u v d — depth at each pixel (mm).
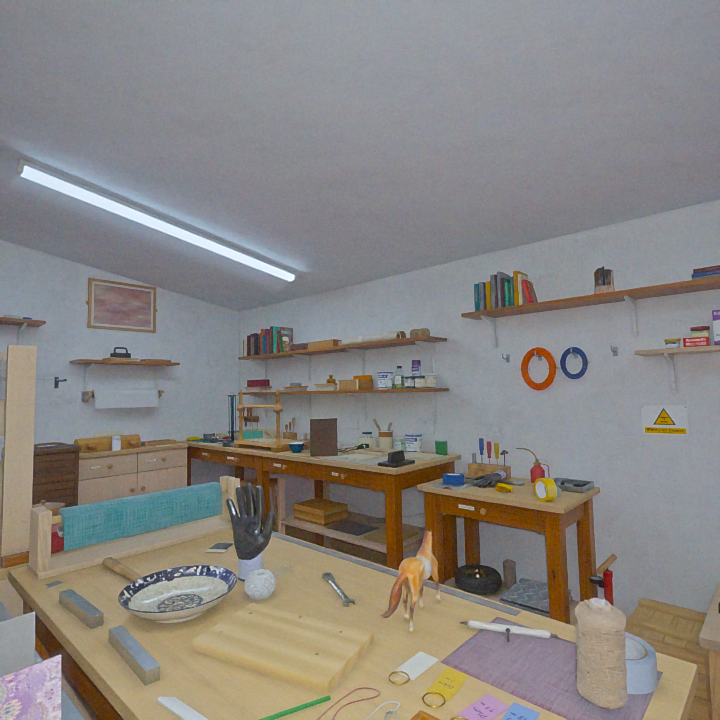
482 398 2967
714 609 1859
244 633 900
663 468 2288
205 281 4027
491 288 2762
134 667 808
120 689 765
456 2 1333
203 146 2111
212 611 1032
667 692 731
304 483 4107
